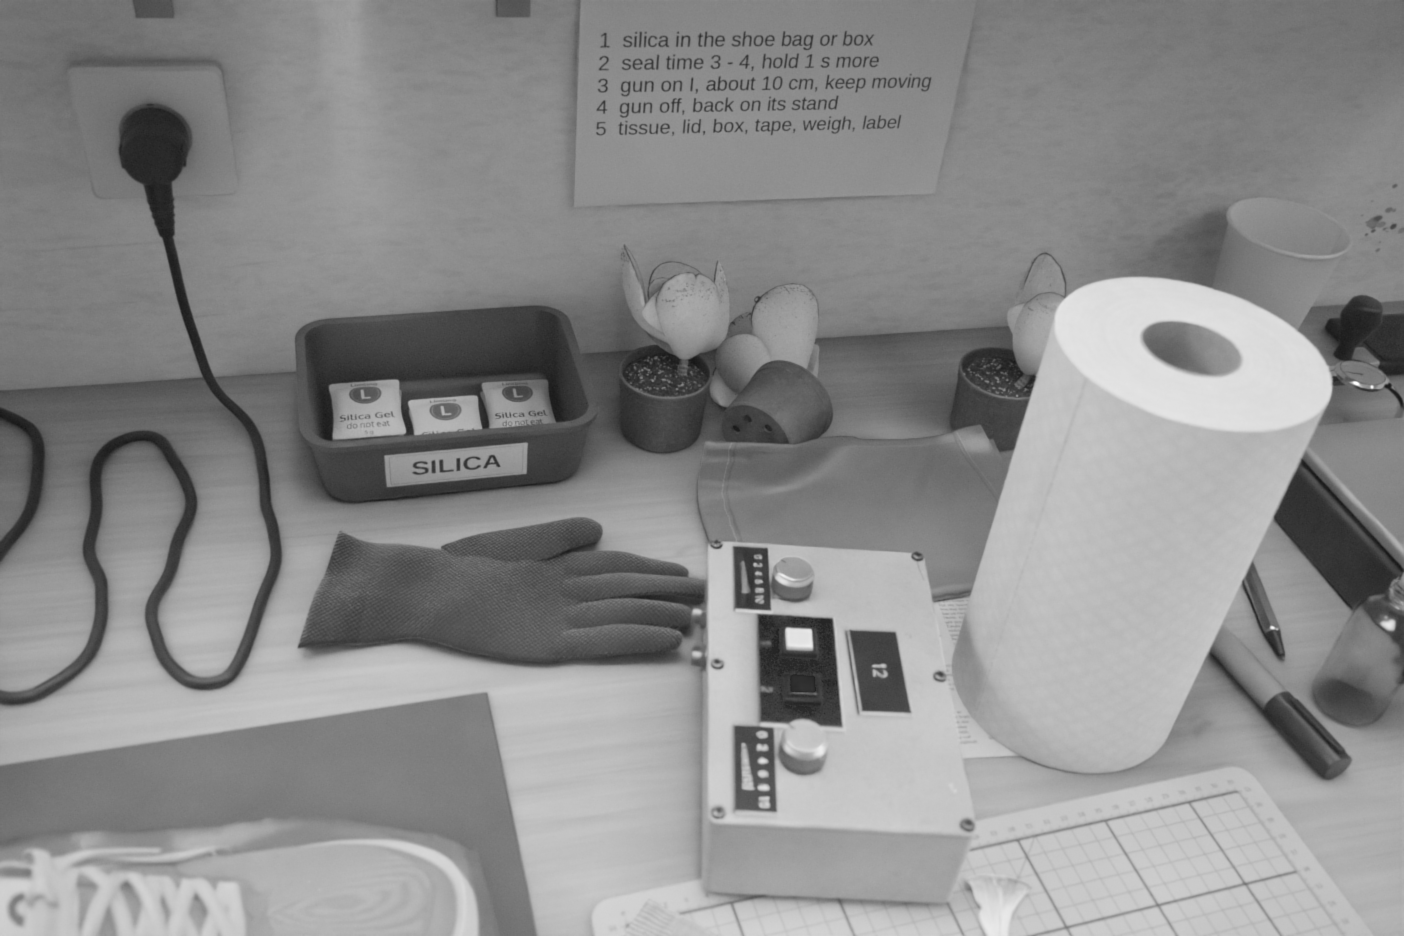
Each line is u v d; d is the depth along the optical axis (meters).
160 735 0.668
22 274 0.830
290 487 0.822
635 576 0.762
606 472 0.861
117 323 0.867
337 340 0.876
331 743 0.670
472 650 0.720
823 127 0.893
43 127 0.777
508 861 0.626
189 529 0.785
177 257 0.807
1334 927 0.639
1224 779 0.704
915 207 0.962
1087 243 1.022
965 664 0.724
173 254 0.802
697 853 0.642
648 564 0.777
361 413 0.848
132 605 0.734
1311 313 1.107
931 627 0.689
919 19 0.860
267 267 0.868
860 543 0.822
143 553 0.766
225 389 0.893
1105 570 0.617
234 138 0.808
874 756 0.618
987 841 0.659
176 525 0.786
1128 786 0.699
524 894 0.613
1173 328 0.625
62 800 0.630
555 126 0.854
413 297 0.908
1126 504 0.593
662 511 0.836
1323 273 0.968
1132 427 0.572
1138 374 0.585
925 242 0.984
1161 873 0.654
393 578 0.750
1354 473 0.833
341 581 0.752
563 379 0.890
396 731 0.679
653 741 0.693
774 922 0.613
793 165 0.906
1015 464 0.655
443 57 0.808
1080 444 0.596
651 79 0.842
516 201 0.881
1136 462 0.579
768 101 0.871
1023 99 0.927
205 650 0.714
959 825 0.590
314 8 0.772
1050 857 0.655
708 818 0.585
